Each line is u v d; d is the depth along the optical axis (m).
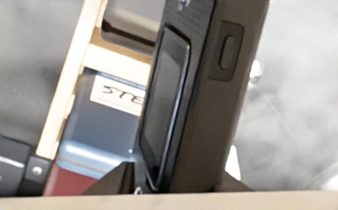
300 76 0.409
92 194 0.137
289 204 0.068
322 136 0.434
